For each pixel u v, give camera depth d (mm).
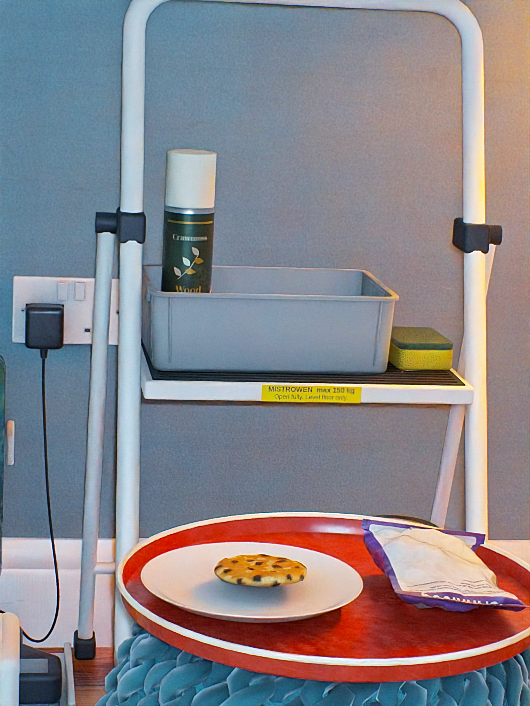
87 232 2218
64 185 2201
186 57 2188
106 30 2167
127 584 1593
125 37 1950
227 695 1451
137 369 1911
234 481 2315
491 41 2235
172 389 1878
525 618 1562
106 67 2177
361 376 1941
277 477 2321
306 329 1922
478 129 1993
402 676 1404
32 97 2173
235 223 2241
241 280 2078
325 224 2257
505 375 2334
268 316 1911
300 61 2208
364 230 2266
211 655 1427
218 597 1557
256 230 2246
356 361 1940
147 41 2177
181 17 2176
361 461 2332
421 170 2259
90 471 2129
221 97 2204
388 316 1934
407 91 2234
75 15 2158
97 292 2000
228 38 2190
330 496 2337
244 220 2242
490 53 2238
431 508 2360
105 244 1965
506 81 2249
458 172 2266
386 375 1948
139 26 1950
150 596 1572
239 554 1654
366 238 2268
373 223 2265
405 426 2330
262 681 1446
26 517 2287
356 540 1758
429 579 1550
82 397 2263
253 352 1919
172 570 1605
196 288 1998
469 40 2005
